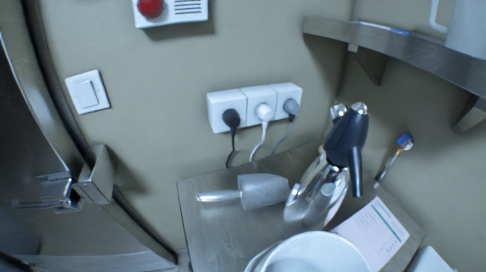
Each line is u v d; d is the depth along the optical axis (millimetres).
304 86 475
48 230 308
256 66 389
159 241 689
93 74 259
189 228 320
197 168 499
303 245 207
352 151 170
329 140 192
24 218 248
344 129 174
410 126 299
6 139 157
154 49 292
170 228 652
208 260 262
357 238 264
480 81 66
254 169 469
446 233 171
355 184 157
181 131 411
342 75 505
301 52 409
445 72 104
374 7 315
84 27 214
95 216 345
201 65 344
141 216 542
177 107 375
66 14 185
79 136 306
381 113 386
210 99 355
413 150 293
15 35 120
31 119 174
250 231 316
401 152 304
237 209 363
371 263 207
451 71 96
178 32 292
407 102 300
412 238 215
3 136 151
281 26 353
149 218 564
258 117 385
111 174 340
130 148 383
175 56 315
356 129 163
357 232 276
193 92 370
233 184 426
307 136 615
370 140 436
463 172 158
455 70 91
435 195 220
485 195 107
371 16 336
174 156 445
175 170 473
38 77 187
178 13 241
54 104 242
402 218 268
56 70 224
